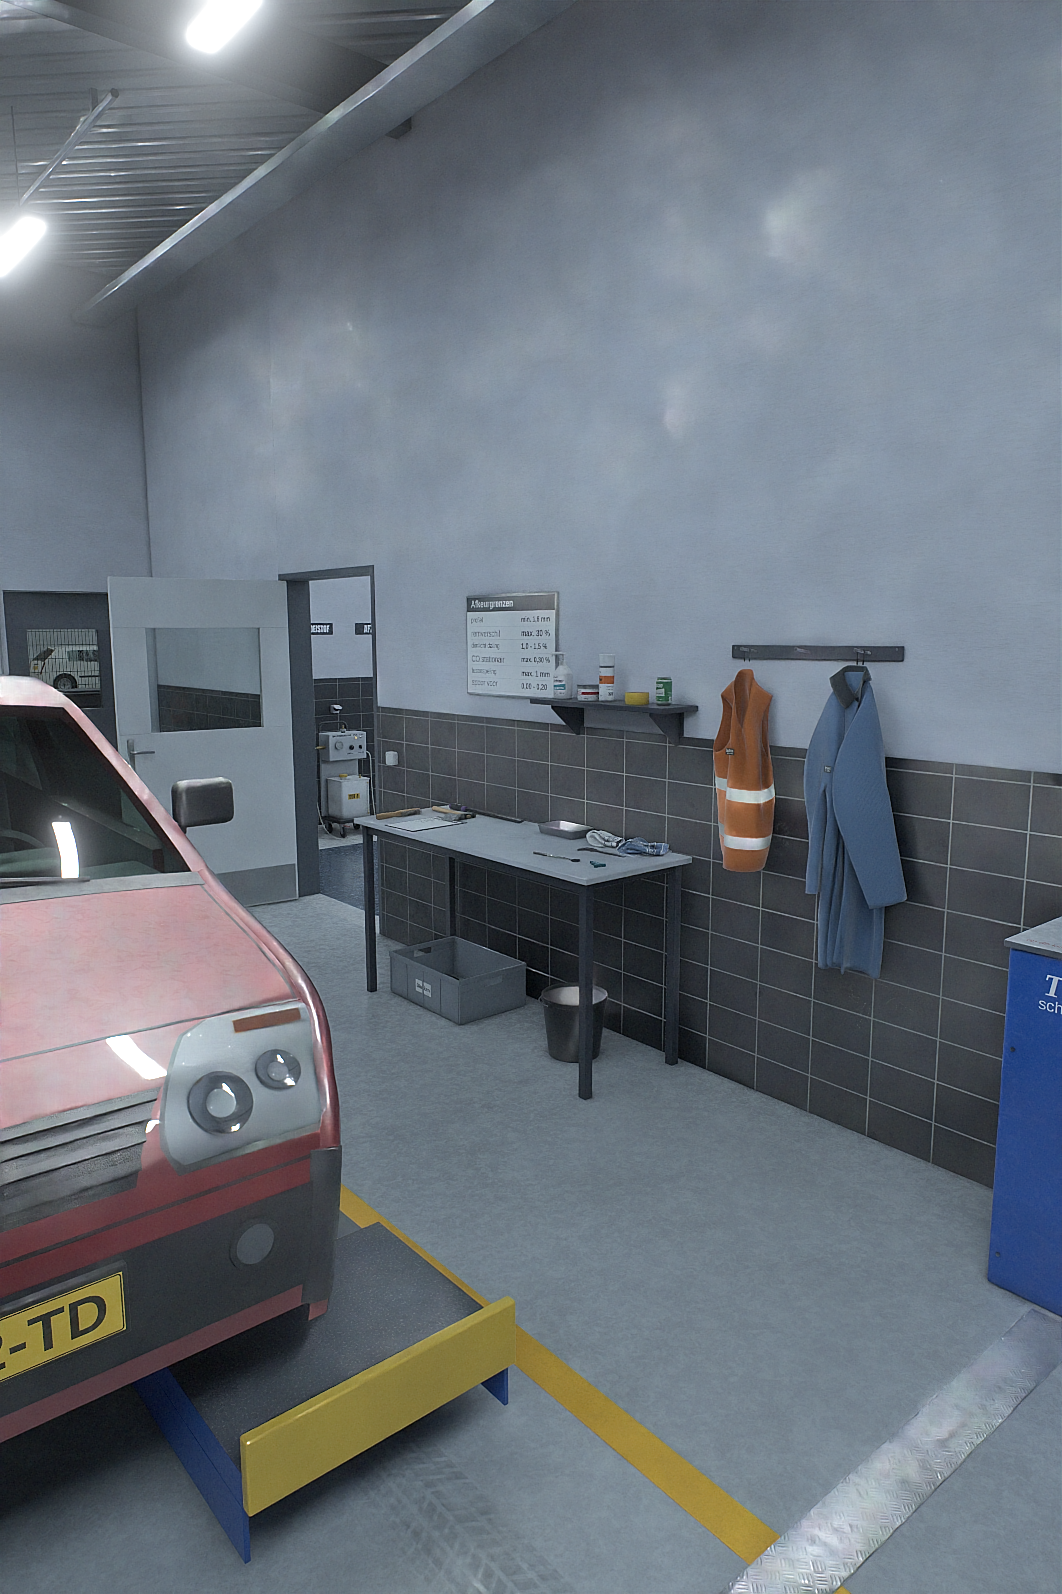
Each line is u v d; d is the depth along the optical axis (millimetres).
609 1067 4345
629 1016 4642
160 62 5086
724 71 3763
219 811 3127
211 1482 2053
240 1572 2017
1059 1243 2736
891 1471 2248
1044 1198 2755
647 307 4156
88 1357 1779
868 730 3428
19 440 7824
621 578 4419
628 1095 4082
